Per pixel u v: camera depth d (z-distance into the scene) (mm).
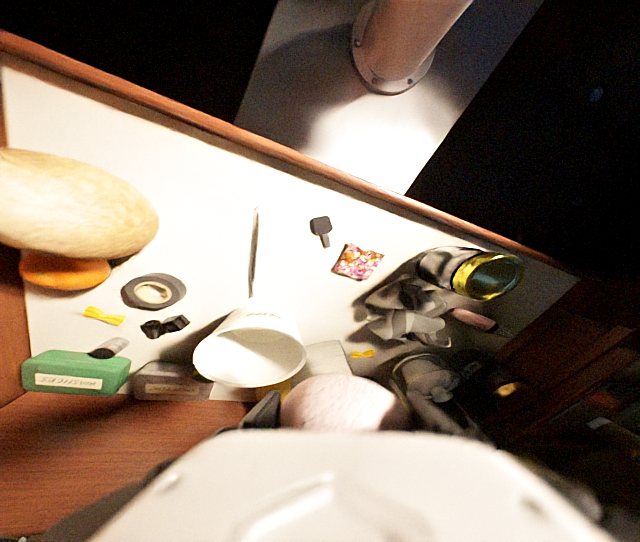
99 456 260
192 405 358
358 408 102
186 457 58
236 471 51
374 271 295
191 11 672
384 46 240
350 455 54
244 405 387
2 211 120
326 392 110
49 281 196
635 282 720
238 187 221
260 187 224
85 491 229
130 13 658
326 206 243
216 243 246
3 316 260
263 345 320
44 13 636
